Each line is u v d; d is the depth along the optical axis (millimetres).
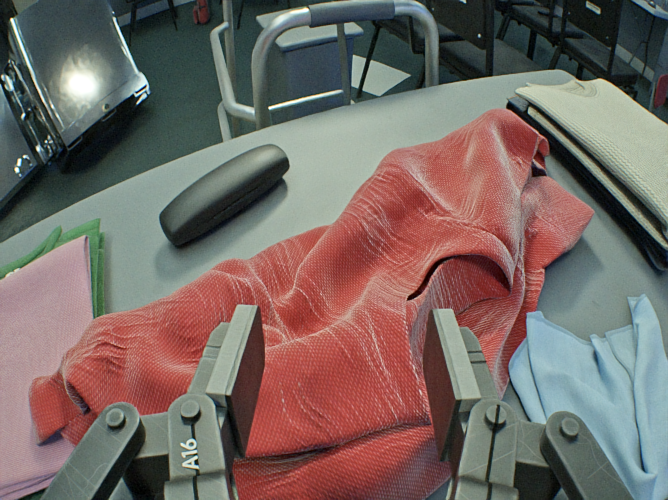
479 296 313
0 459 188
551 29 1750
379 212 347
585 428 72
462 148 394
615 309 332
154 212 420
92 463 63
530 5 2138
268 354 249
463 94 581
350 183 442
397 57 2384
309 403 229
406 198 352
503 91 598
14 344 255
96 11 1424
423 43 1503
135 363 225
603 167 402
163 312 257
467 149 388
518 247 313
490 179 332
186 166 470
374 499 206
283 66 1183
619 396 255
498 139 381
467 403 86
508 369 293
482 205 320
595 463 63
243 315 112
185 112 2004
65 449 206
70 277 295
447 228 324
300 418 224
